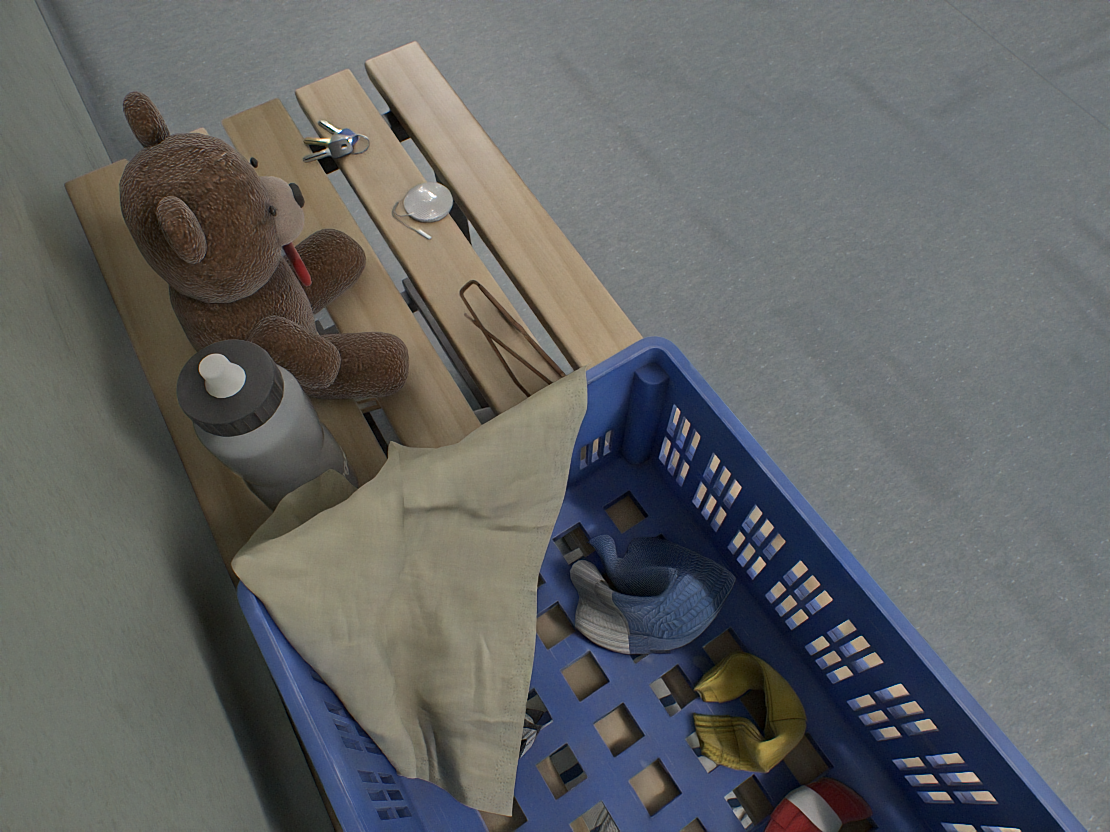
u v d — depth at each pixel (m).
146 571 0.487
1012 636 1.024
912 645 0.413
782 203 1.348
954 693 0.402
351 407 0.672
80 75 1.508
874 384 1.190
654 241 1.317
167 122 1.457
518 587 0.541
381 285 0.727
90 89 1.495
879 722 0.498
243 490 0.640
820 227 1.324
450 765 0.517
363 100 0.833
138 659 0.410
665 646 0.543
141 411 0.672
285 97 1.481
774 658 0.563
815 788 0.504
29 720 0.294
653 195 1.361
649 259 1.301
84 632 0.370
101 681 0.361
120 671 0.384
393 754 0.509
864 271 1.282
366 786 0.429
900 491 1.114
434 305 0.717
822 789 0.503
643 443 0.589
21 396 0.444
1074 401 1.172
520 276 0.729
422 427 0.662
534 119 1.445
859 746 0.537
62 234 0.736
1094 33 1.515
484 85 1.486
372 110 0.826
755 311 1.252
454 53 1.526
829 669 0.525
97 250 0.751
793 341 1.226
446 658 0.515
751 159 1.393
